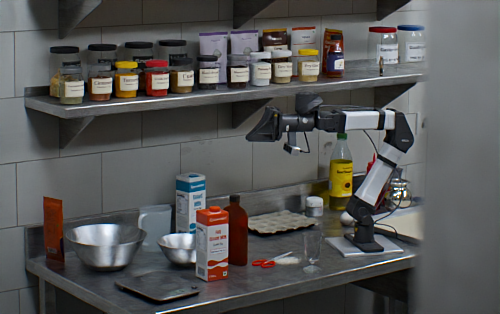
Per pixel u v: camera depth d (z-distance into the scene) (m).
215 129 4.002
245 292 3.299
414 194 4.628
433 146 0.176
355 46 4.360
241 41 3.935
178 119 3.904
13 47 3.510
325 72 4.163
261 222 4.030
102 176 3.744
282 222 4.023
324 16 4.253
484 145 0.168
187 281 3.333
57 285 3.430
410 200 4.216
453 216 0.174
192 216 3.802
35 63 3.561
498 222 0.167
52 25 3.585
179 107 3.902
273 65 3.912
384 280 3.906
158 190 3.881
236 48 3.922
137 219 3.807
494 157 0.167
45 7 3.564
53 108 3.400
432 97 0.176
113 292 3.274
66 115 3.348
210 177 4.008
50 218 3.536
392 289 3.877
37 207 3.609
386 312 4.598
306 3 4.196
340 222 4.088
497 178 0.167
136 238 3.571
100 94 3.475
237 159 4.071
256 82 3.842
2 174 3.526
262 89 3.780
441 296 0.176
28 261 3.572
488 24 0.166
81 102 3.429
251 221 4.011
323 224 4.059
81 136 3.684
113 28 3.719
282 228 3.951
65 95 3.400
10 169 3.541
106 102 3.466
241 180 4.091
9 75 3.511
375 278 3.940
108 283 3.355
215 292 3.295
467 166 0.171
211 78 3.725
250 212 4.093
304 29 4.105
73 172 3.677
